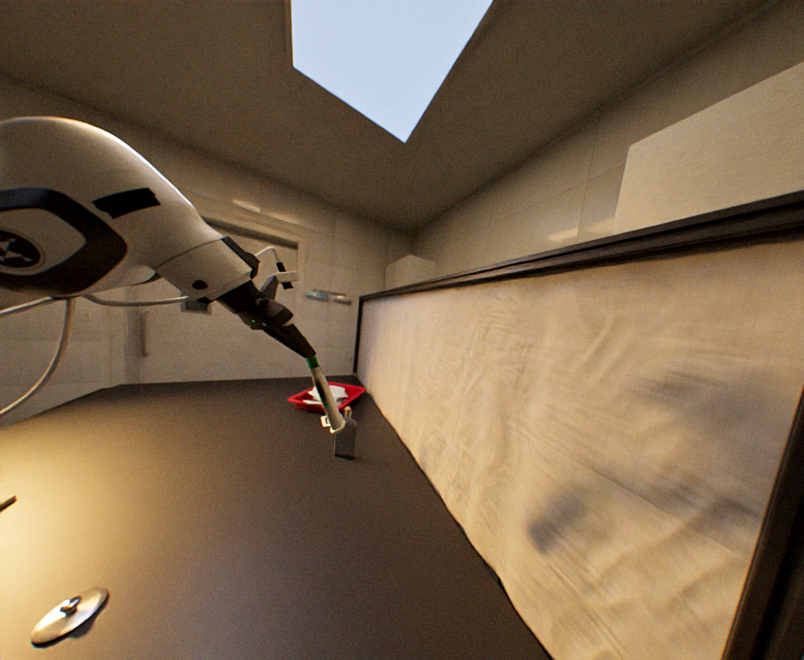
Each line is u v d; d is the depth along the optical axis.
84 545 0.416
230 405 1.032
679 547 0.239
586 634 0.312
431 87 0.896
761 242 0.207
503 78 0.861
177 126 1.305
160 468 0.620
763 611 0.177
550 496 0.360
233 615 0.350
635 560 0.270
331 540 0.482
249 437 0.808
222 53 0.886
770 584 0.175
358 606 0.379
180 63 0.943
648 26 0.677
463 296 0.604
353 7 0.688
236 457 0.698
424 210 1.942
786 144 0.407
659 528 0.253
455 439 0.591
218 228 1.702
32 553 0.392
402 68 0.840
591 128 0.961
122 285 0.252
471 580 0.439
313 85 0.972
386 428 0.991
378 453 0.804
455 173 1.425
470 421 0.544
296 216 1.869
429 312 0.770
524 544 0.396
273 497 0.571
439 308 0.706
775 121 0.418
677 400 0.247
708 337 0.230
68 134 0.178
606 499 0.299
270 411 1.020
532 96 0.914
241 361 1.905
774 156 0.417
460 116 1.036
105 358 1.399
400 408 0.953
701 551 0.226
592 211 0.939
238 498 0.556
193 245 0.239
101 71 1.014
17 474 0.544
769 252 0.203
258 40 0.829
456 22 0.696
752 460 0.204
